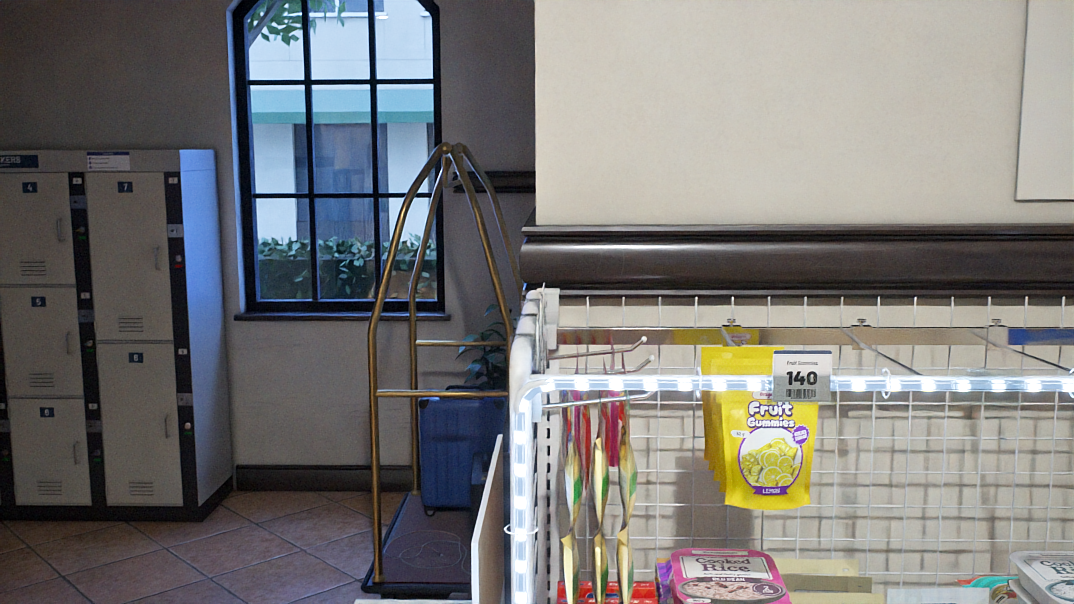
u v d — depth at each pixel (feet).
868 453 5.113
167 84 16.954
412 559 13.116
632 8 4.838
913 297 4.930
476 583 3.446
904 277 4.909
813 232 4.896
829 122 4.884
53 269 15.765
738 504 3.718
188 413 16.027
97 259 15.718
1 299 15.862
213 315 16.901
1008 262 4.870
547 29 4.866
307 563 14.729
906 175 4.908
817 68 4.849
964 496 5.128
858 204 4.936
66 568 14.598
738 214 4.962
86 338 15.907
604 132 4.927
